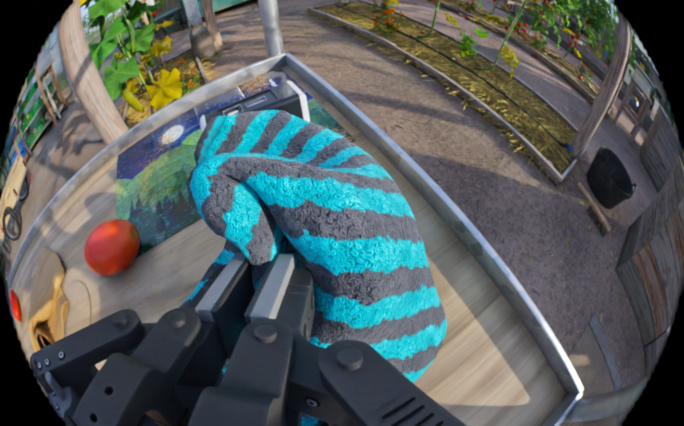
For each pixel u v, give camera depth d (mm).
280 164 86
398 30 1639
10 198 660
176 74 928
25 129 1203
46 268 167
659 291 422
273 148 143
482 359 151
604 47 1567
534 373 139
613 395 63
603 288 722
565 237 858
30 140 1474
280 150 142
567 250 829
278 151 142
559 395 124
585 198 956
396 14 1911
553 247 840
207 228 208
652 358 325
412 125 1161
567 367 122
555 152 1026
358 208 89
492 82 1297
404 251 98
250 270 91
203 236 204
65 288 171
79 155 1256
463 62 1425
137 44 855
